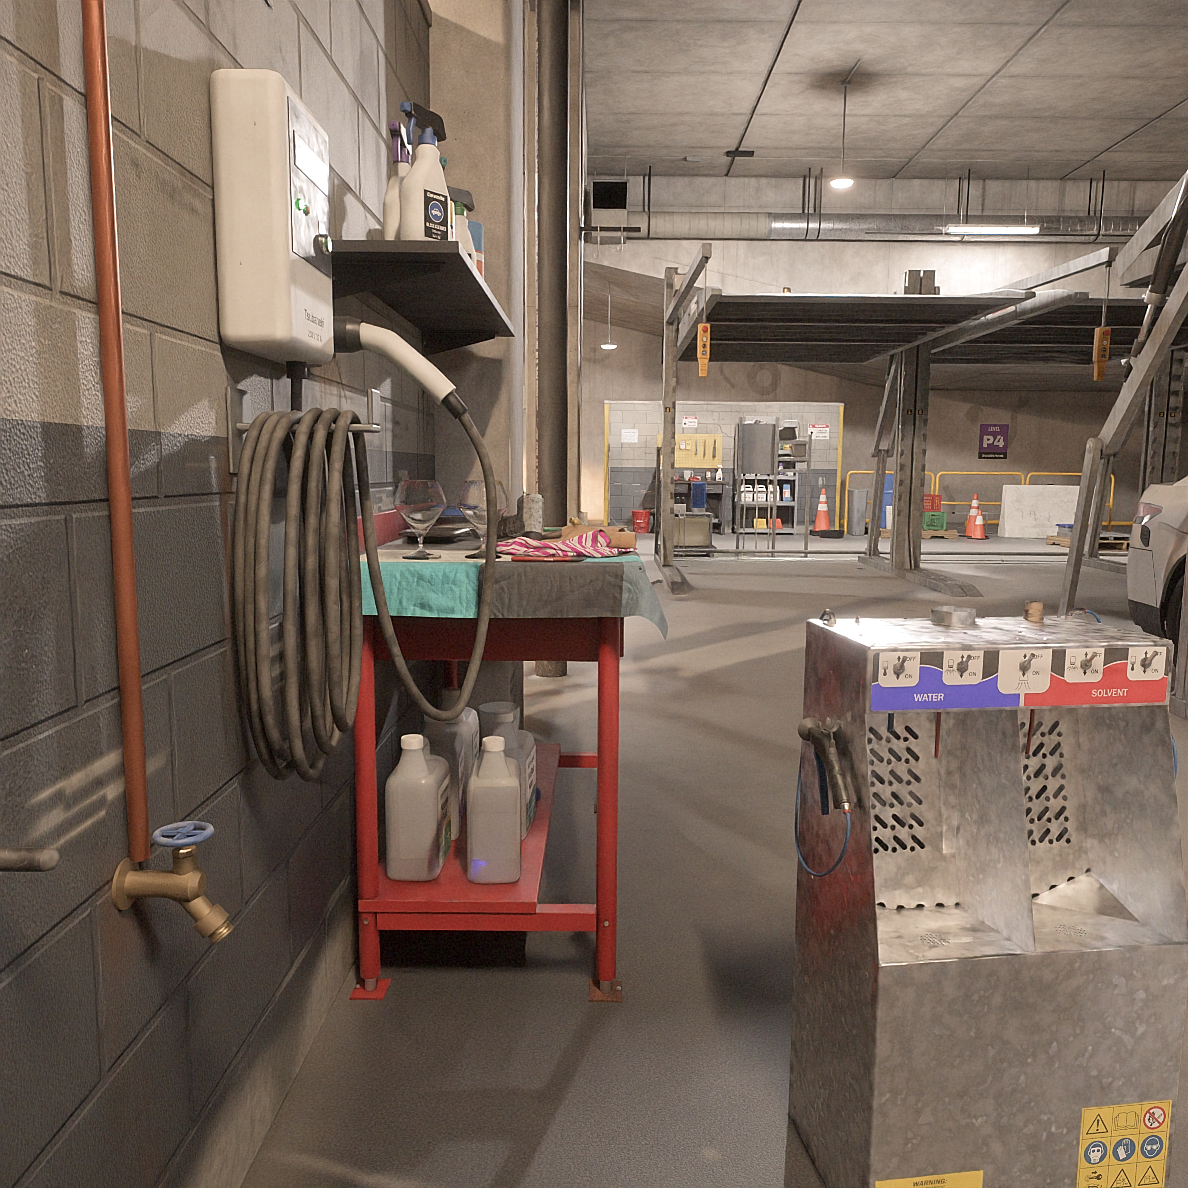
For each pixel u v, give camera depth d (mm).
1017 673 1324
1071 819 1545
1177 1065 1351
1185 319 7866
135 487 1099
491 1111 1619
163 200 1162
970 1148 1318
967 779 1473
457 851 2190
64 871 960
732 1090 1680
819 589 8797
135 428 1098
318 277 1447
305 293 1385
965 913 1465
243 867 1443
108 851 1046
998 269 14360
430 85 2905
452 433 3039
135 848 1064
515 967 2087
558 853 2707
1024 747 1600
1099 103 11237
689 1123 1594
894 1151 1301
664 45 9816
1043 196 14226
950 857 1508
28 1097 903
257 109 1277
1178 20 9164
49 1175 939
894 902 1487
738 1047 1805
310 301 1409
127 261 1076
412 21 2639
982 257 14337
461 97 2909
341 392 1958
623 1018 1897
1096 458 5073
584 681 4900
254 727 1340
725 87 10879
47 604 927
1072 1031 1318
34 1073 912
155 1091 1162
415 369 1623
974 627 1453
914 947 1339
